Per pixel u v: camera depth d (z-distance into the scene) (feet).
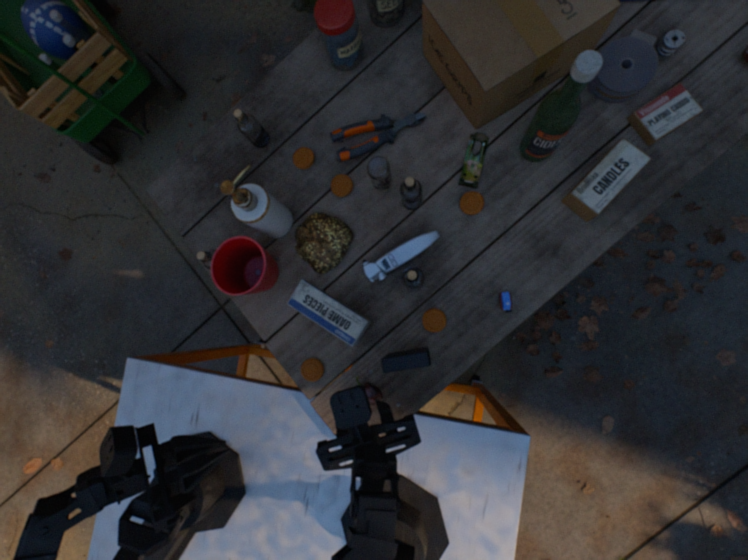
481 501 2.340
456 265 2.266
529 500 4.526
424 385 2.242
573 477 4.473
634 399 4.438
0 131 6.077
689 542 4.254
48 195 5.861
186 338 5.340
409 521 2.183
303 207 2.436
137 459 1.642
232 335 5.241
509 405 4.640
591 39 2.003
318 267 2.318
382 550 1.301
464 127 2.321
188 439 1.813
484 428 2.370
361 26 2.471
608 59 2.113
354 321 2.196
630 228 2.137
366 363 2.302
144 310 5.471
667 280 4.480
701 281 4.427
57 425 5.540
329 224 2.279
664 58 2.168
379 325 2.308
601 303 4.539
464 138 2.316
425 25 2.128
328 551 2.455
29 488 5.528
